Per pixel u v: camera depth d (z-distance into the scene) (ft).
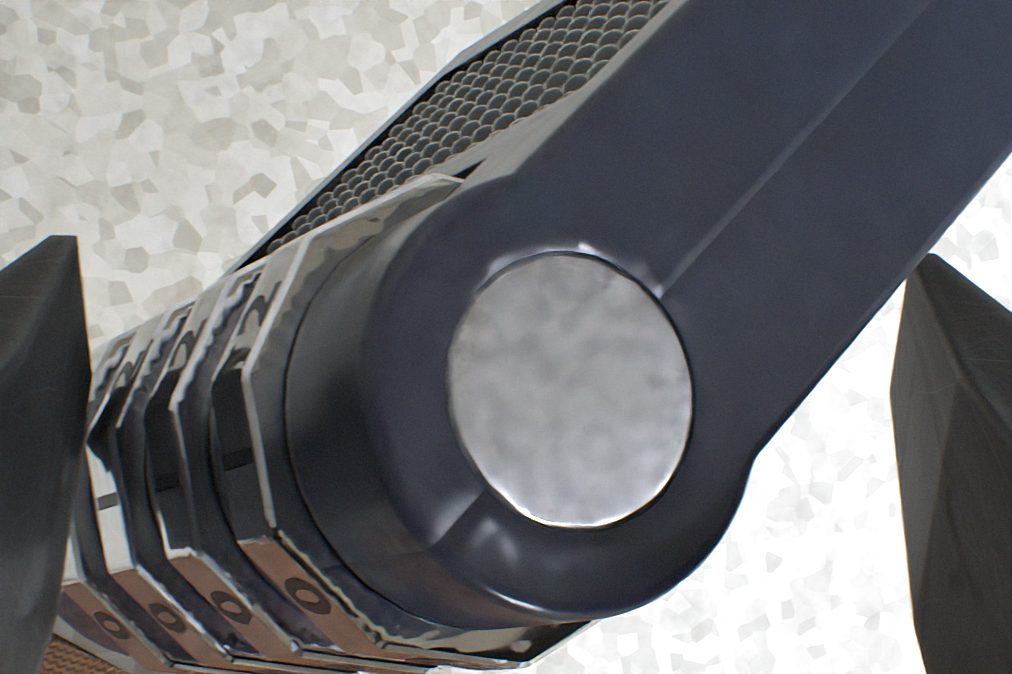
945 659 0.382
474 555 0.318
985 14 0.381
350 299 0.328
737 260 0.348
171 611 0.405
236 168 0.780
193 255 0.781
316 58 0.782
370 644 0.346
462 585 0.319
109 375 0.440
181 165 0.776
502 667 0.356
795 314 0.352
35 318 0.371
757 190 0.352
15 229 0.765
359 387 0.315
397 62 0.789
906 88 0.370
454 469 0.318
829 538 0.856
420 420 0.317
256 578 0.373
